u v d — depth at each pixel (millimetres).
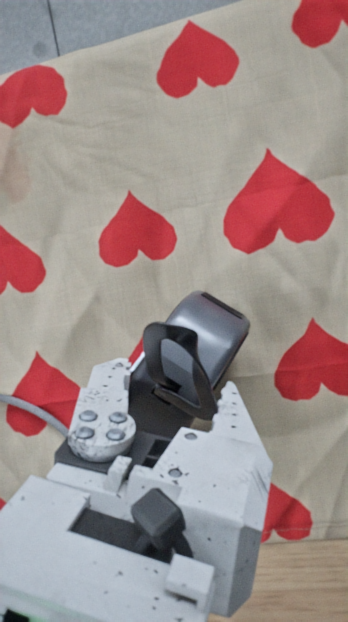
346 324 279
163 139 290
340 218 275
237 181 284
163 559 141
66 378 316
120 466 164
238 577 152
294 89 273
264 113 278
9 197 312
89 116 294
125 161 296
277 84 275
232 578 150
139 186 295
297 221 279
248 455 173
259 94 277
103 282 299
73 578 126
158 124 290
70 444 170
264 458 177
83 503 149
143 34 288
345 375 282
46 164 305
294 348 285
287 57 272
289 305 284
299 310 283
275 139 278
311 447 290
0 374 325
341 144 271
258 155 280
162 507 135
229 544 147
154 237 296
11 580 123
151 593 125
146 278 298
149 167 294
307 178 276
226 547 148
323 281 279
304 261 280
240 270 288
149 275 298
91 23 1204
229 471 164
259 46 274
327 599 297
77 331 312
